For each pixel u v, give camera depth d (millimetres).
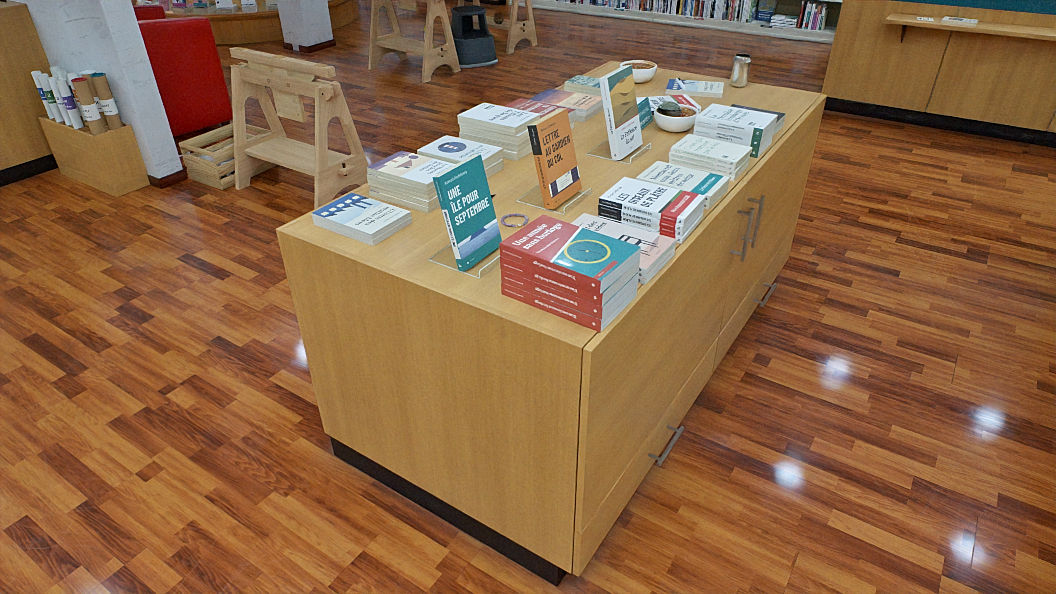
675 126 2167
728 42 6310
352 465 2090
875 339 2575
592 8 7346
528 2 6052
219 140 4420
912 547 1823
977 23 3944
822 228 3306
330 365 1867
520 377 1426
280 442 2180
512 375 1438
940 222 3338
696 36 6518
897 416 2234
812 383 2374
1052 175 3771
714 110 2108
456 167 1450
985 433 2164
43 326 2730
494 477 1664
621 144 2000
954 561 1787
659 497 1975
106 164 3627
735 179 1900
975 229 3274
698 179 1810
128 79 3492
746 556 1809
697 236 1639
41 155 3986
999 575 1751
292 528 1905
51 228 3433
